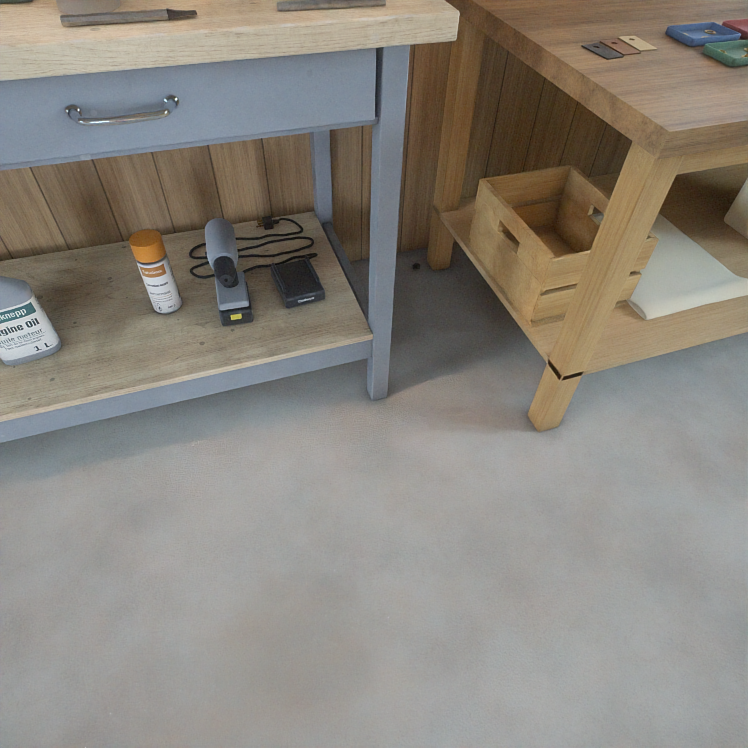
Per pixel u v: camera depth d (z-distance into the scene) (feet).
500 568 3.768
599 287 3.394
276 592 3.616
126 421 4.502
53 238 4.760
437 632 3.479
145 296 4.331
